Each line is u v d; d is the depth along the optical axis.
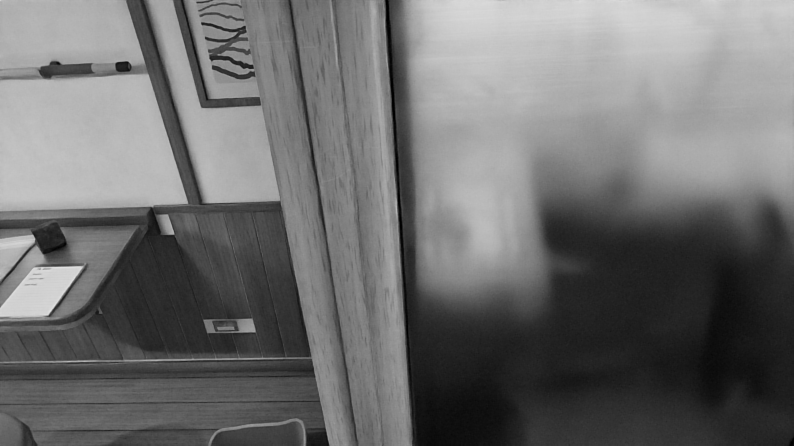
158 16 1.511
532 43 0.447
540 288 0.586
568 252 0.559
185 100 1.642
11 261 1.696
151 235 1.894
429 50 0.453
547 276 0.577
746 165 0.500
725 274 0.568
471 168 0.511
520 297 0.594
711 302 0.589
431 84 0.468
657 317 0.603
